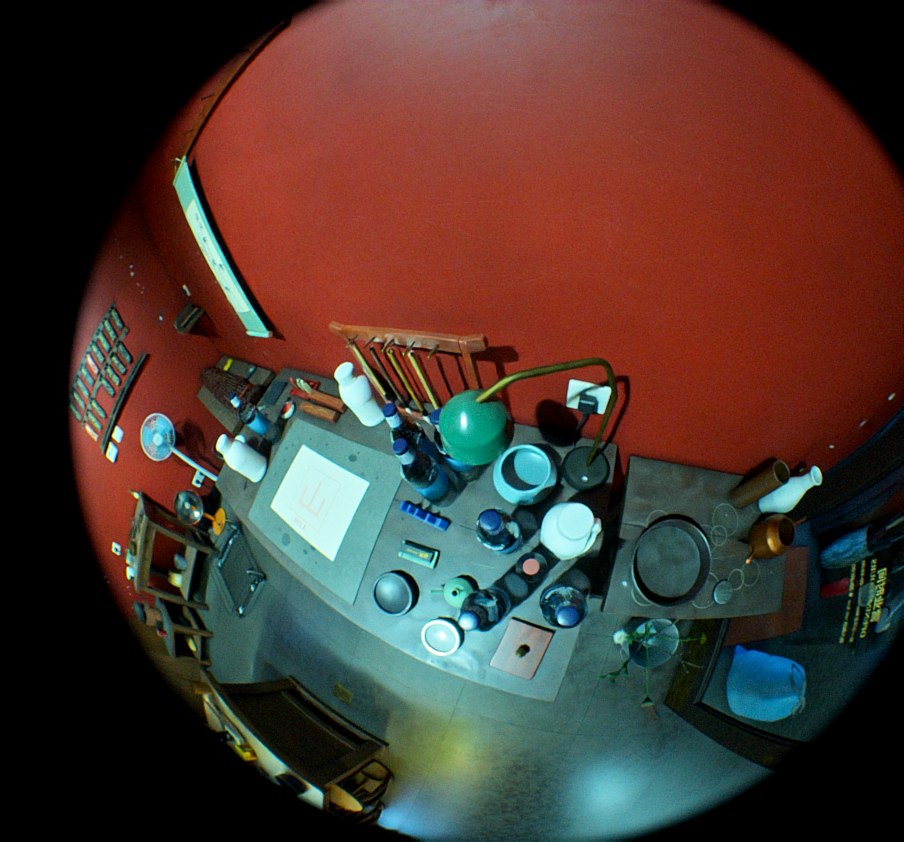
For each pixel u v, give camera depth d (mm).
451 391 705
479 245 352
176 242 369
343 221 347
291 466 675
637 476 661
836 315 203
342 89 139
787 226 170
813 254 171
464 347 430
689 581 480
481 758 516
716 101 99
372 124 201
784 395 365
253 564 1042
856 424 301
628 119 163
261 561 1098
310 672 720
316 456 695
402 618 453
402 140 226
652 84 115
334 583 485
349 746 359
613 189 239
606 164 217
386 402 701
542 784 370
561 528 389
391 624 442
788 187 131
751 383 382
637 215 256
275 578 1049
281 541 534
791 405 373
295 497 615
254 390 930
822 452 421
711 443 558
